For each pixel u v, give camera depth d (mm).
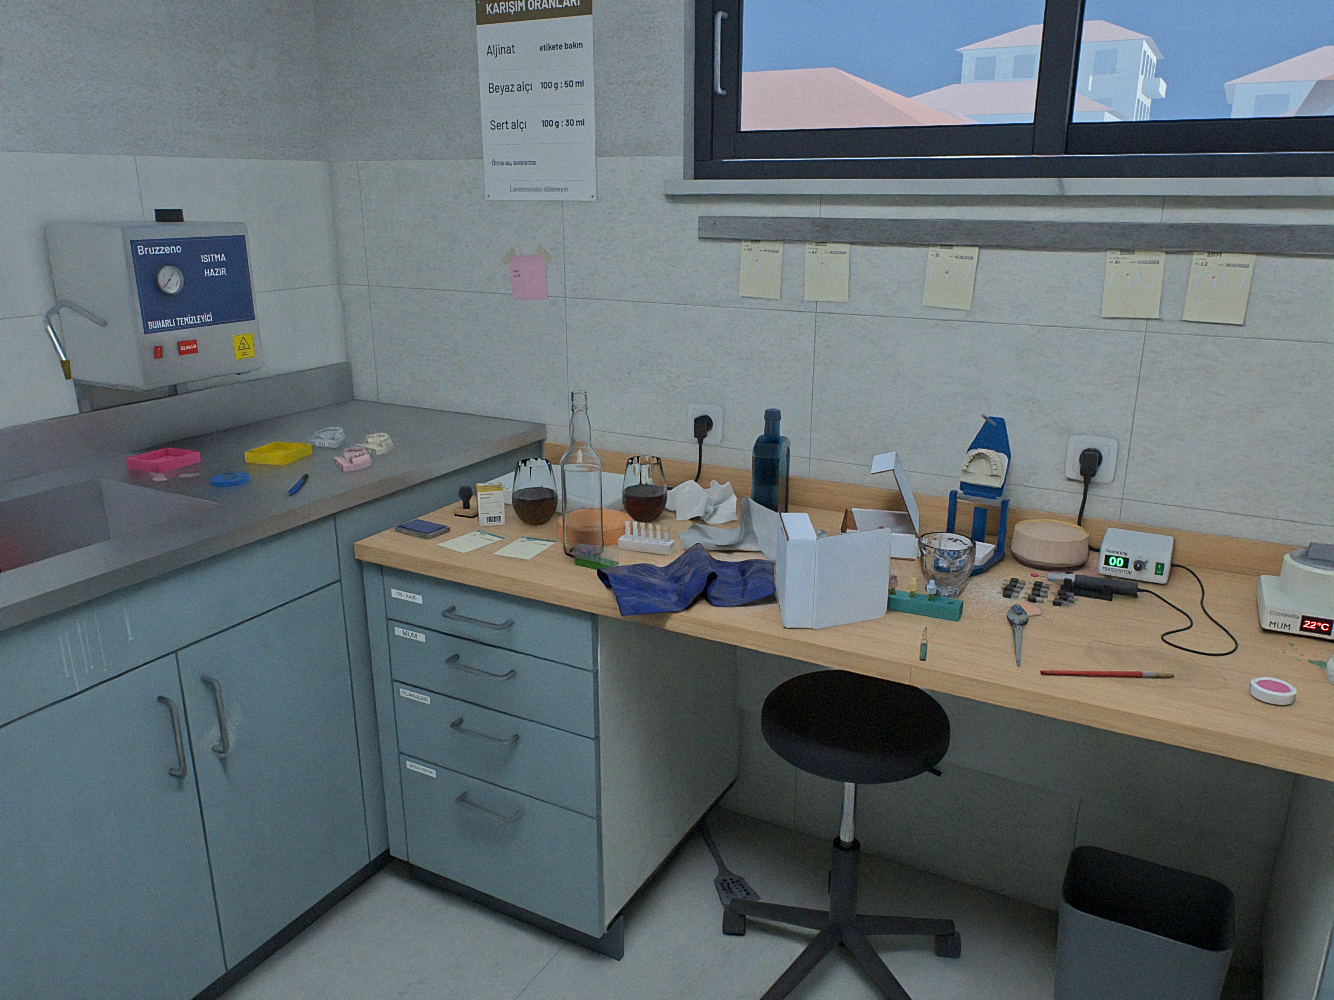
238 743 1745
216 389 2300
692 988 1894
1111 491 1827
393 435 2286
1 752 1389
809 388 2054
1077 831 2027
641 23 2023
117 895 1579
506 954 1977
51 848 1472
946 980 1914
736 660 2269
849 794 1817
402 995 1877
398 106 2362
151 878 1630
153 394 2184
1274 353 1650
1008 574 1738
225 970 1876
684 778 2109
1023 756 2004
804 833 2349
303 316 2510
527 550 1849
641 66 2047
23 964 1460
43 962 1487
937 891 2156
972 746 2051
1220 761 1826
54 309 1777
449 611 1815
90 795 1515
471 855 1986
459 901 2124
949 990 1890
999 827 2107
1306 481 1676
